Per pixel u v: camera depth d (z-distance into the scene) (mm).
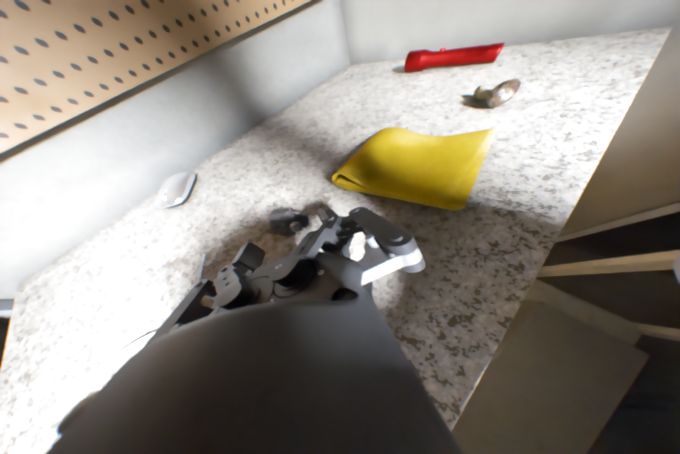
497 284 122
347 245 108
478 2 292
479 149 174
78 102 220
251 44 317
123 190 309
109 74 224
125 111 261
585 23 262
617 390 400
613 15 246
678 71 259
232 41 298
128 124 270
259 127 390
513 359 467
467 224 151
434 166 180
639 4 232
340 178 201
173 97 287
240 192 266
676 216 784
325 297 54
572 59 240
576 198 140
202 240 227
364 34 409
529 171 163
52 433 142
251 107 375
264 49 334
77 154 253
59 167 249
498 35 313
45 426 146
